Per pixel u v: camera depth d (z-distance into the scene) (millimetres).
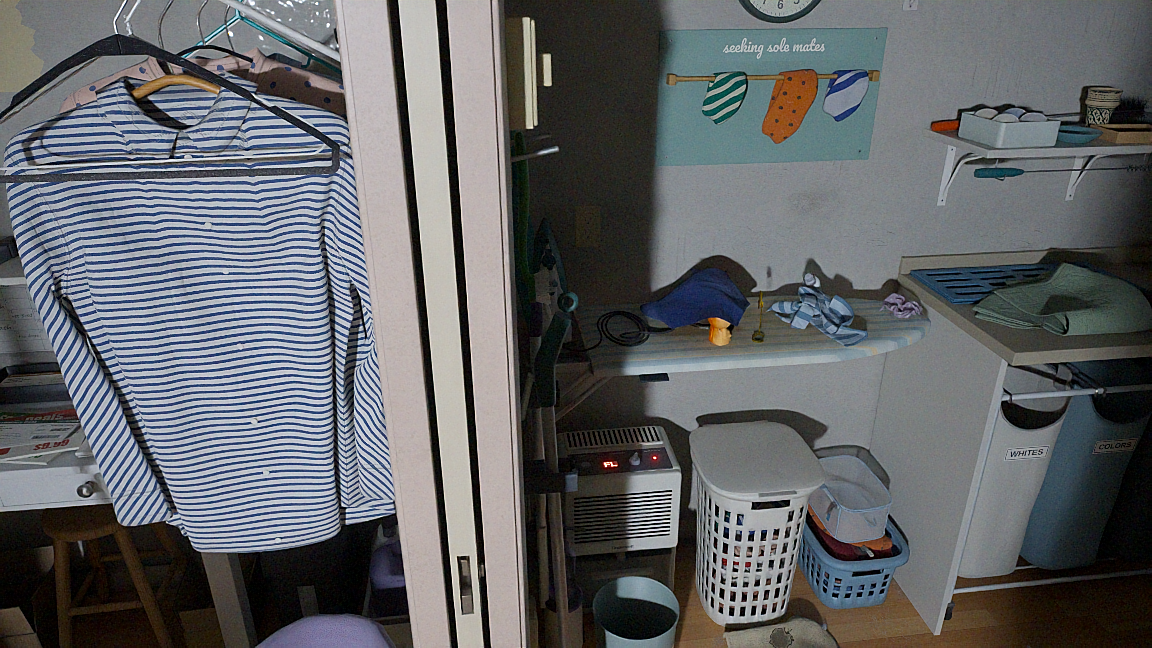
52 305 1074
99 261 1056
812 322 2005
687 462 2483
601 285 2193
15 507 1773
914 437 2263
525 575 1092
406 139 881
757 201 2152
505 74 822
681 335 1945
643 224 2135
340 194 1075
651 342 1910
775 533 2172
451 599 1188
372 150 798
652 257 2179
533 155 948
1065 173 2240
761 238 2199
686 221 2148
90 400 1141
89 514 2020
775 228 2192
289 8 1805
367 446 1234
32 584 2243
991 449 2091
